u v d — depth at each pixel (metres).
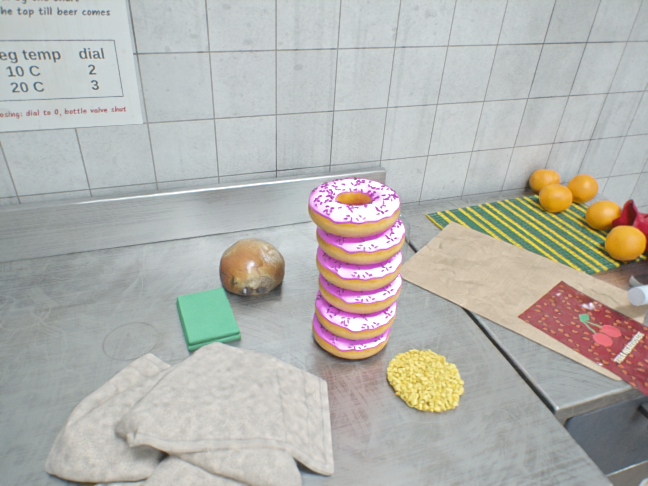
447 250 0.852
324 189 0.562
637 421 0.690
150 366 0.591
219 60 0.727
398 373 0.606
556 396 0.599
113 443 0.487
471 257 0.835
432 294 0.752
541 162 1.052
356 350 0.613
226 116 0.776
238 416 0.496
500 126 0.964
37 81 0.663
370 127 0.871
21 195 0.740
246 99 0.771
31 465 0.493
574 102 0.992
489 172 1.020
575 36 0.907
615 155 1.115
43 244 0.769
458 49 0.844
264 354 0.601
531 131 0.996
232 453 0.460
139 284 0.737
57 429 0.528
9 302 0.690
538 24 0.868
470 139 0.957
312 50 0.763
